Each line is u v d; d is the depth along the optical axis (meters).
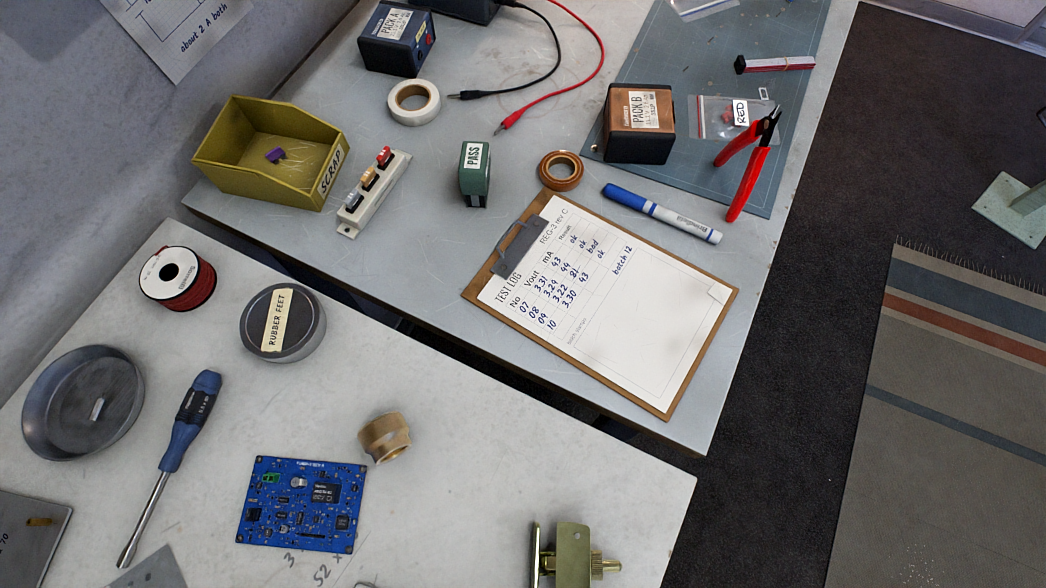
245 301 0.505
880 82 1.745
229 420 0.458
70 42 0.415
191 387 0.447
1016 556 1.151
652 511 0.419
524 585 0.400
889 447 1.257
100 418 0.459
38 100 0.412
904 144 1.636
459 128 0.587
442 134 0.585
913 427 1.275
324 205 0.549
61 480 0.439
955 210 1.532
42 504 0.424
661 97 0.537
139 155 0.512
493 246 0.524
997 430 1.266
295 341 0.460
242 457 0.444
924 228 1.509
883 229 1.511
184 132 0.548
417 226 0.536
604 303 0.491
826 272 1.459
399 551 0.412
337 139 0.548
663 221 0.528
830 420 1.291
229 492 0.433
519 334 0.485
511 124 0.580
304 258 0.523
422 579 0.403
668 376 0.460
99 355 0.477
